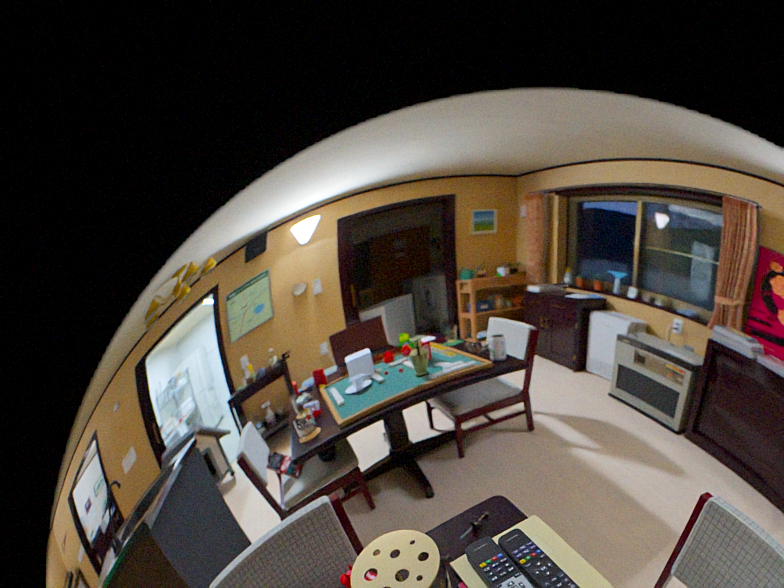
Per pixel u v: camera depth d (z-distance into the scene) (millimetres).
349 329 1277
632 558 1398
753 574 637
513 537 624
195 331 1293
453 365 1172
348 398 1103
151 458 1046
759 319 1204
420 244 2729
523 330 1418
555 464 1727
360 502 1590
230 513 912
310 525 645
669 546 1439
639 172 674
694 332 1701
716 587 729
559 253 1963
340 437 963
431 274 2735
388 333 2399
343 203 662
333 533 694
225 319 895
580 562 625
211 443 1501
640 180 766
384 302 2352
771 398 1311
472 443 1842
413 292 3086
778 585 595
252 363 1526
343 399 1105
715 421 1720
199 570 646
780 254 697
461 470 1702
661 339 1831
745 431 1584
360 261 2894
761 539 597
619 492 1617
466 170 854
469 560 606
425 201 1163
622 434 1918
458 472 1693
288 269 1009
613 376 2082
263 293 1023
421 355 1066
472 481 1650
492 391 1599
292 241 728
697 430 1862
